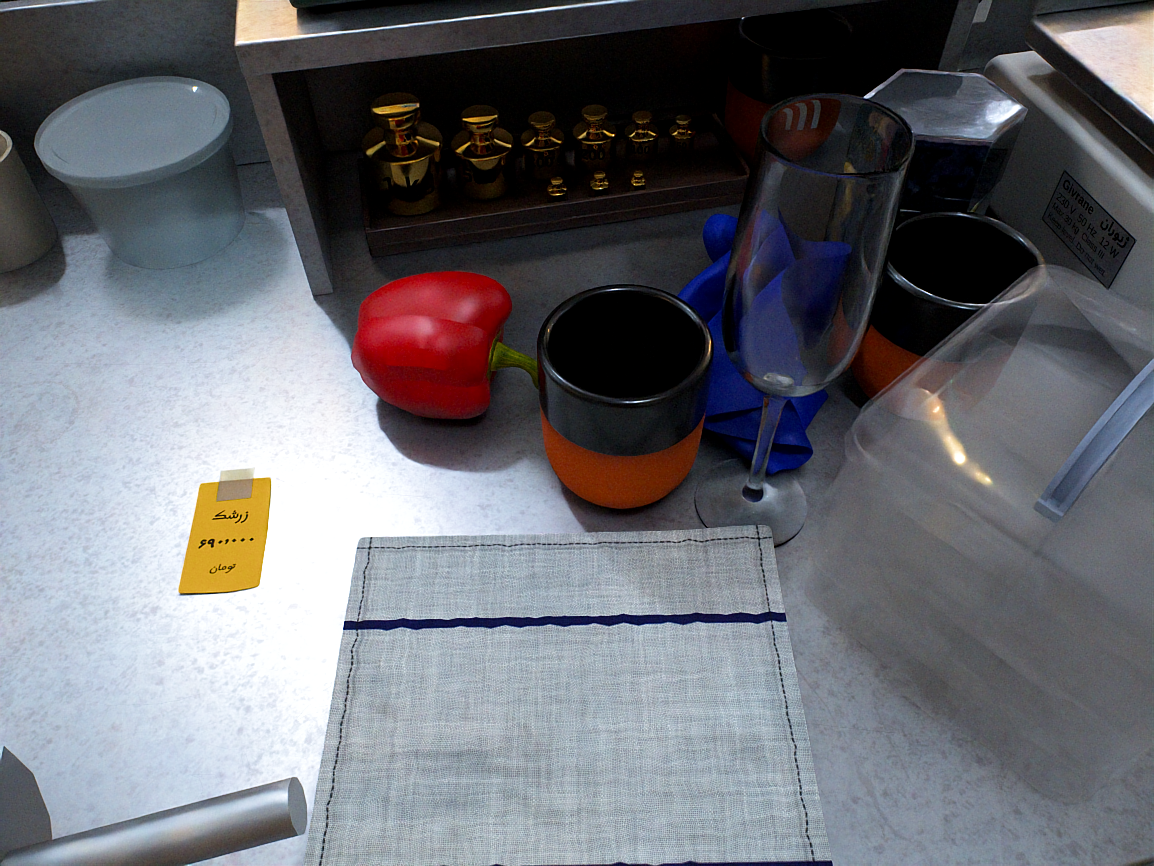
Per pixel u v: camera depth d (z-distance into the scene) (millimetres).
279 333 559
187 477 486
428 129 608
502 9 470
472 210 623
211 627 427
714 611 426
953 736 387
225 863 358
